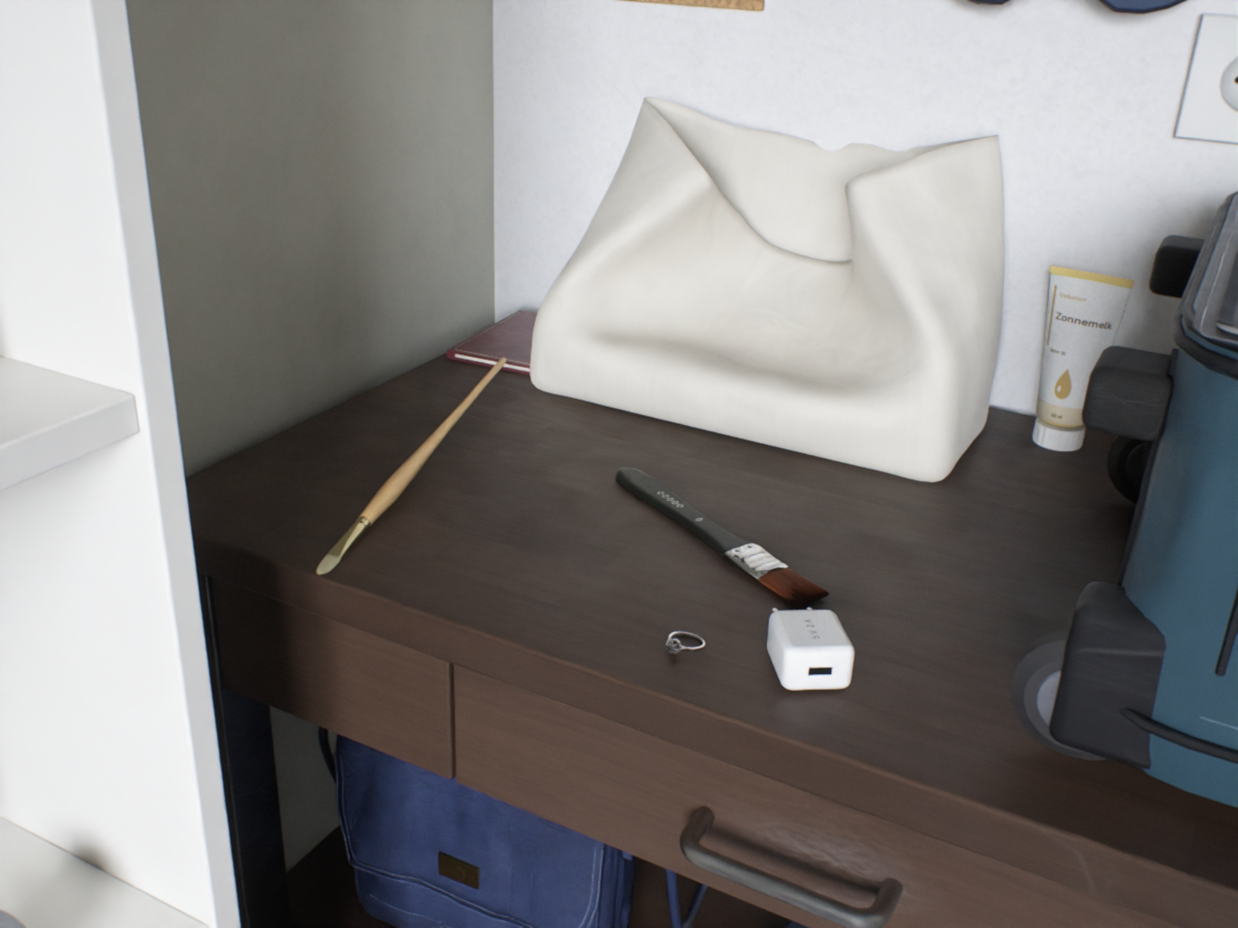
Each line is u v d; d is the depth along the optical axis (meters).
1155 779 0.557
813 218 0.985
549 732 0.669
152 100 0.773
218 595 0.770
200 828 0.610
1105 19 0.847
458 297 1.128
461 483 0.810
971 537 0.765
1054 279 0.870
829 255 0.977
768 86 0.978
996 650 0.649
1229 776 0.515
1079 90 0.871
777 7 0.952
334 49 0.908
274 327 0.920
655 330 0.944
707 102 1.008
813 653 0.597
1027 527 0.781
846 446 0.840
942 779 0.551
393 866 0.900
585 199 1.096
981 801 0.539
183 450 0.866
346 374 1.009
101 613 0.584
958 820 0.545
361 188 0.971
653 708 0.608
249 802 0.856
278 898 0.914
